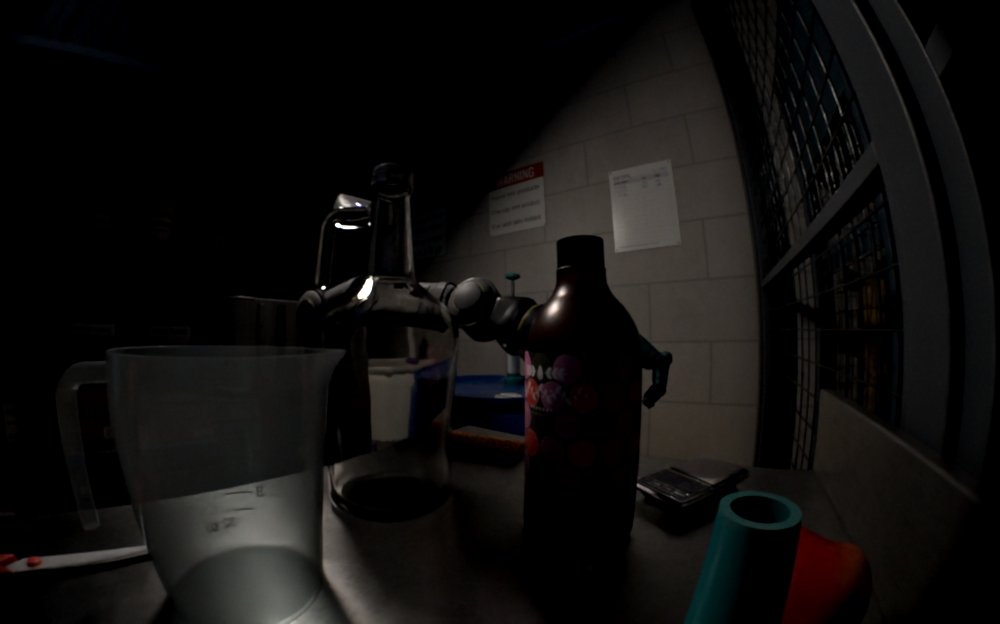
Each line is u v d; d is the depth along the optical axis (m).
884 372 0.478
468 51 1.932
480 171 1.617
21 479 0.580
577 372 0.209
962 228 0.071
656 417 1.064
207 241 1.246
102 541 0.139
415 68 2.264
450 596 0.165
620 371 0.207
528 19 1.627
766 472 0.277
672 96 1.044
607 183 1.213
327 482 0.313
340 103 2.276
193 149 1.263
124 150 0.872
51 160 0.778
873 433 0.138
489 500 0.291
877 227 0.384
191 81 1.350
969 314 0.070
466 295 0.389
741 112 0.772
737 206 0.920
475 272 1.607
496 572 0.187
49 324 0.881
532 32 1.608
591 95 1.253
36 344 0.643
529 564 0.195
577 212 1.290
